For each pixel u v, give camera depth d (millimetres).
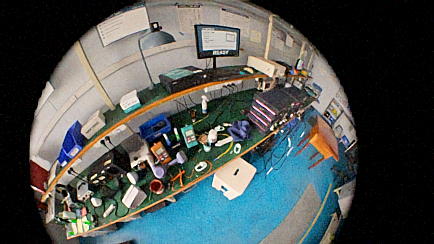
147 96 633
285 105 602
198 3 235
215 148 827
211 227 1131
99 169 692
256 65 772
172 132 935
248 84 1233
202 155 809
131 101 527
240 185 916
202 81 610
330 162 1178
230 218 1156
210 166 762
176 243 1063
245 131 802
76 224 558
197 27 373
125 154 894
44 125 285
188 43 555
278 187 1236
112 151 669
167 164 726
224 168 1011
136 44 414
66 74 234
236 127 854
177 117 1041
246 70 711
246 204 1210
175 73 584
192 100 1098
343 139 1133
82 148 491
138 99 550
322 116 1892
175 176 752
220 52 597
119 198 699
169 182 734
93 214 629
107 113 630
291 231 884
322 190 1002
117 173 712
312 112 1976
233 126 853
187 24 408
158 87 683
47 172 448
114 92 620
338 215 596
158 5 192
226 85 694
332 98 1161
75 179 825
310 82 1719
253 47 724
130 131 877
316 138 881
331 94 1127
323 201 905
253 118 834
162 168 694
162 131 911
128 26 232
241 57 827
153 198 688
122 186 746
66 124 481
